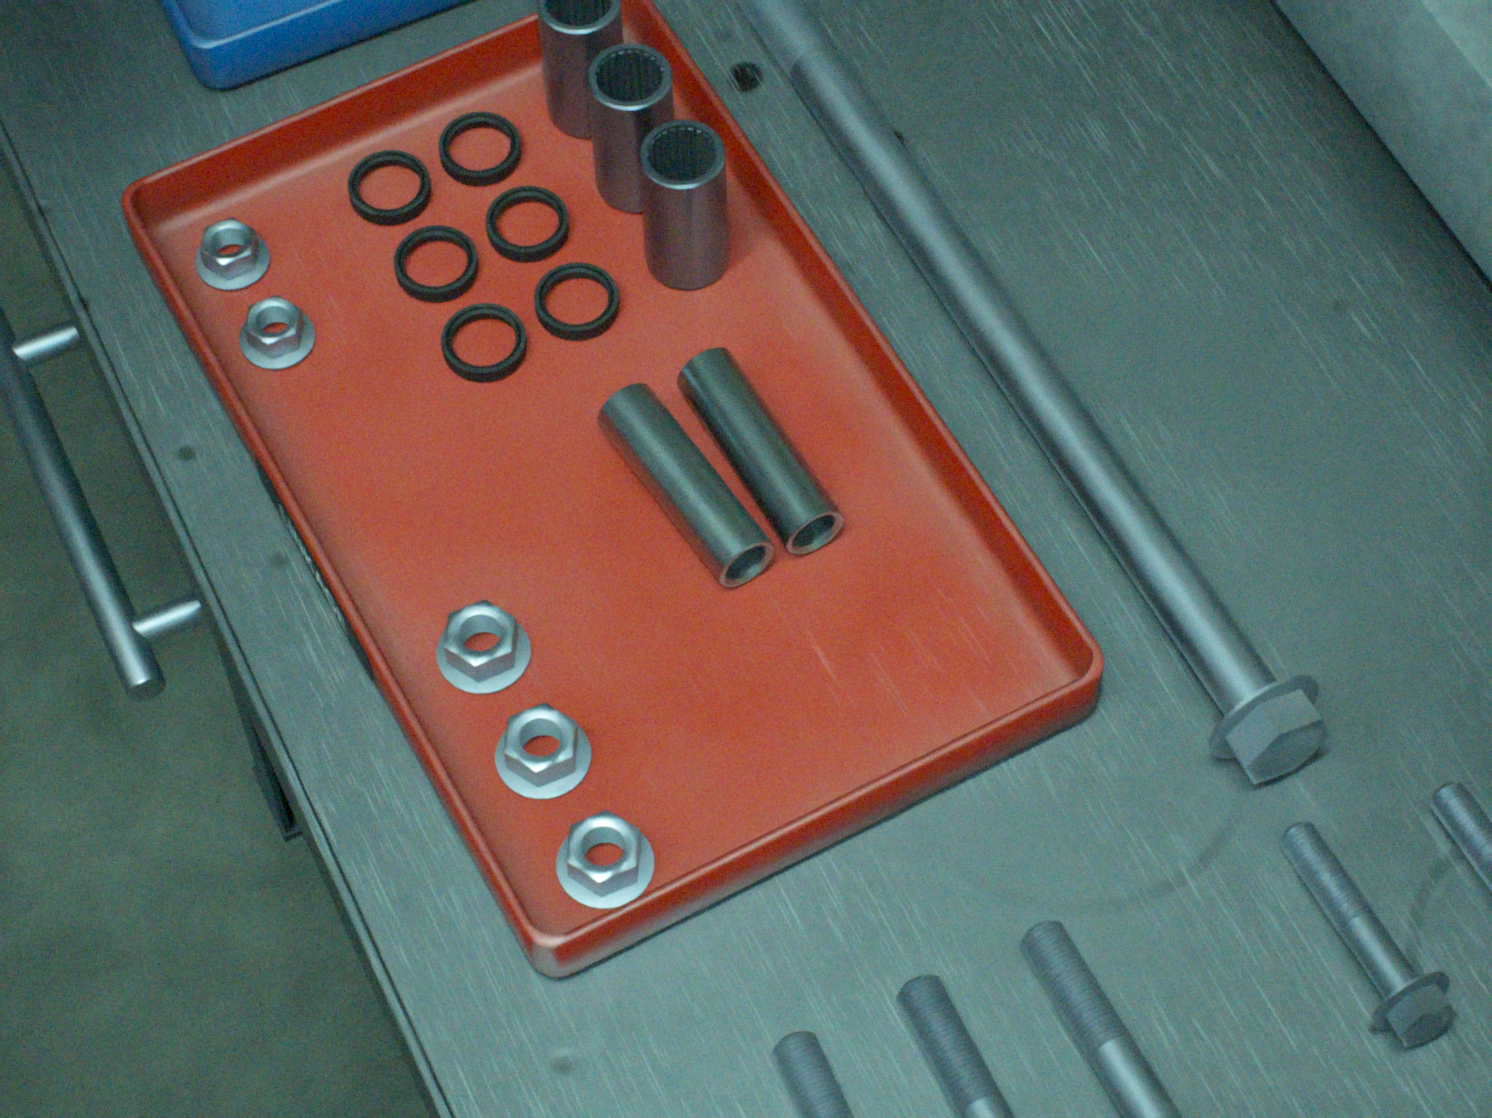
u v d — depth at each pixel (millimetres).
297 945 1701
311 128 885
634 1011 765
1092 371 859
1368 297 870
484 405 852
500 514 835
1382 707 805
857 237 883
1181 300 870
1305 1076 754
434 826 791
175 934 1705
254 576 829
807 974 769
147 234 860
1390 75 821
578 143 898
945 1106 752
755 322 865
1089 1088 753
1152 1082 740
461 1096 755
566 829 787
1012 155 897
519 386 855
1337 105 905
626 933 763
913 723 801
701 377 836
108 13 929
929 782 783
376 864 786
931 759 775
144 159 901
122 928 1708
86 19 927
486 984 769
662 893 757
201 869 1725
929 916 777
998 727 779
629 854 770
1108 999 756
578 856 770
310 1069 1665
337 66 917
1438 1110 749
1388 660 812
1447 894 778
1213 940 773
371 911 780
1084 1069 756
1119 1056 743
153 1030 1677
